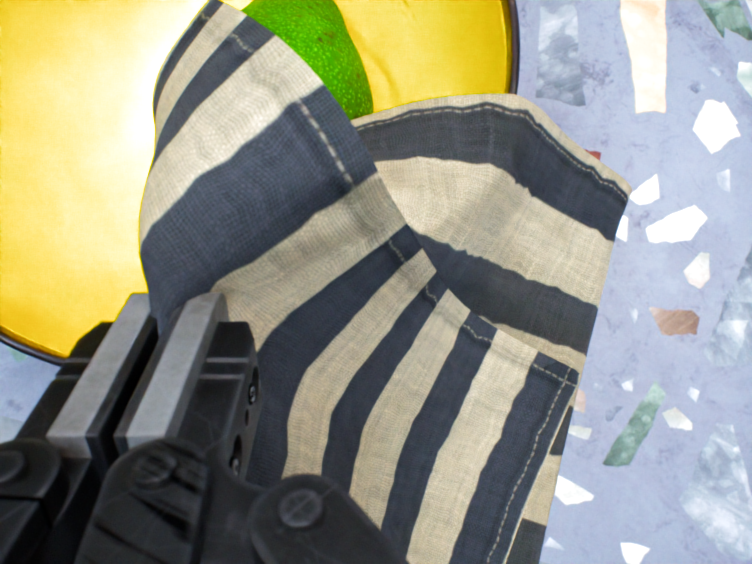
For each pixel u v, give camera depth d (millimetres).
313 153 112
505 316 234
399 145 183
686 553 245
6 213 227
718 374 256
